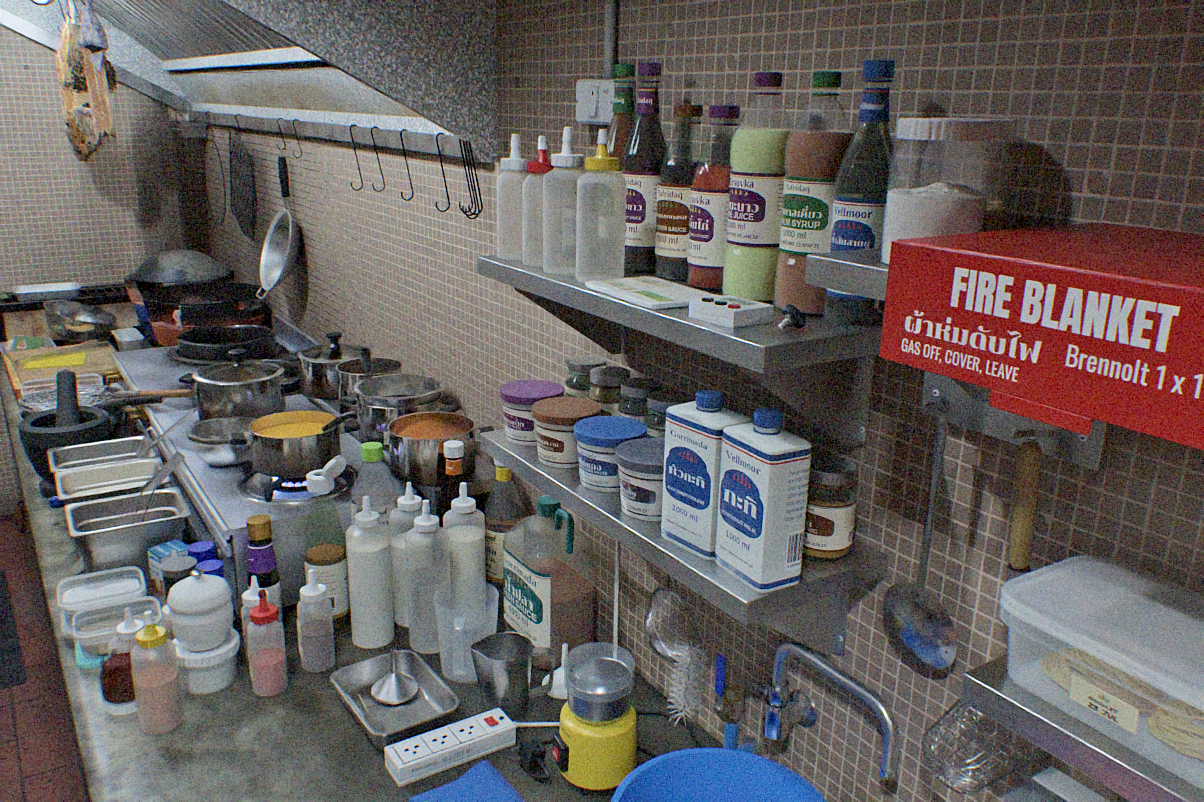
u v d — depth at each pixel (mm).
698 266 1312
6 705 2949
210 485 2064
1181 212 884
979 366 741
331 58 1742
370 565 1800
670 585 1666
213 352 3085
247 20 2636
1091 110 940
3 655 3202
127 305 4041
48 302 3808
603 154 1319
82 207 4123
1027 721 876
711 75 1391
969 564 1137
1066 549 1029
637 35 1522
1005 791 1140
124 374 2979
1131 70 903
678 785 1401
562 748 1464
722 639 1563
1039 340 696
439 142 2117
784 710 1369
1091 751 827
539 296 1566
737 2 1326
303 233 3152
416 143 2220
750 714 1530
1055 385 691
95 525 2098
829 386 1196
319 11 1711
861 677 1312
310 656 1761
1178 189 883
